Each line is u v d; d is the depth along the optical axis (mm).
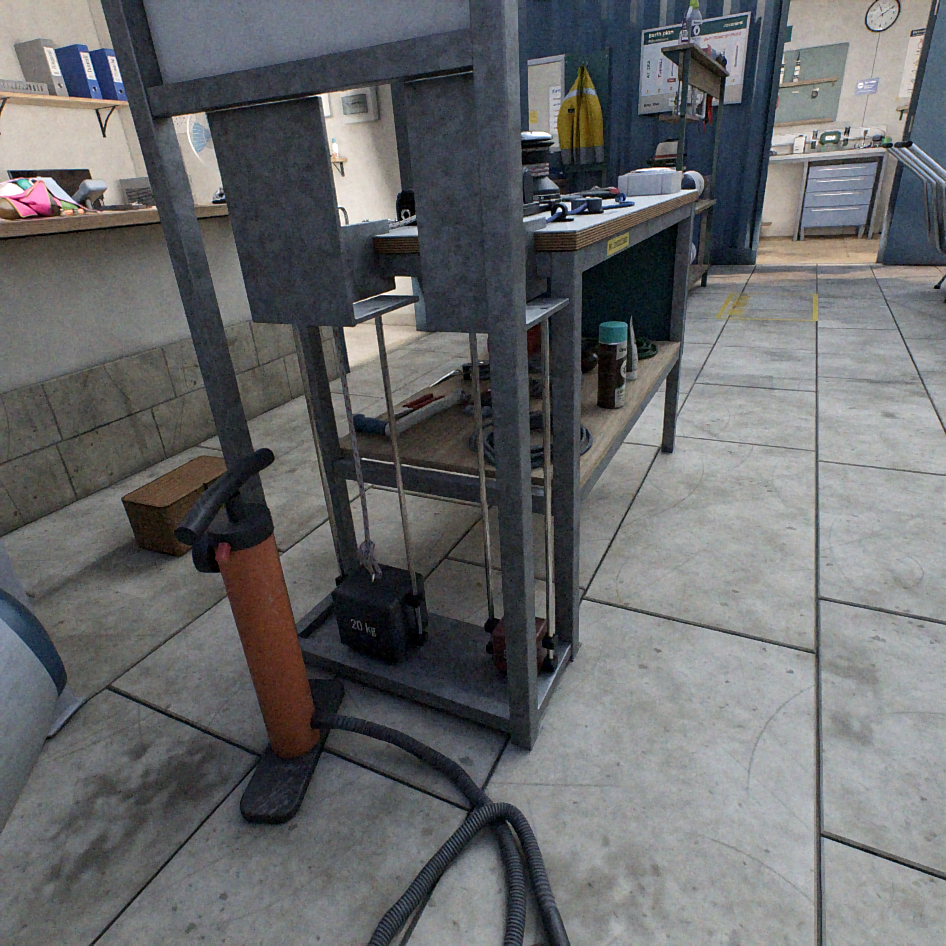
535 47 5901
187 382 2495
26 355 1977
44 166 4402
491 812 951
